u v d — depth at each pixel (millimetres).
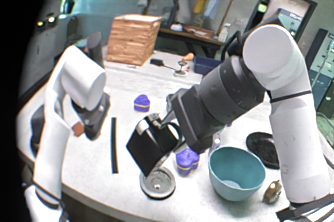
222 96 264
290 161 270
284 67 231
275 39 226
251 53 232
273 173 810
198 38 2133
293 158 268
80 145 316
